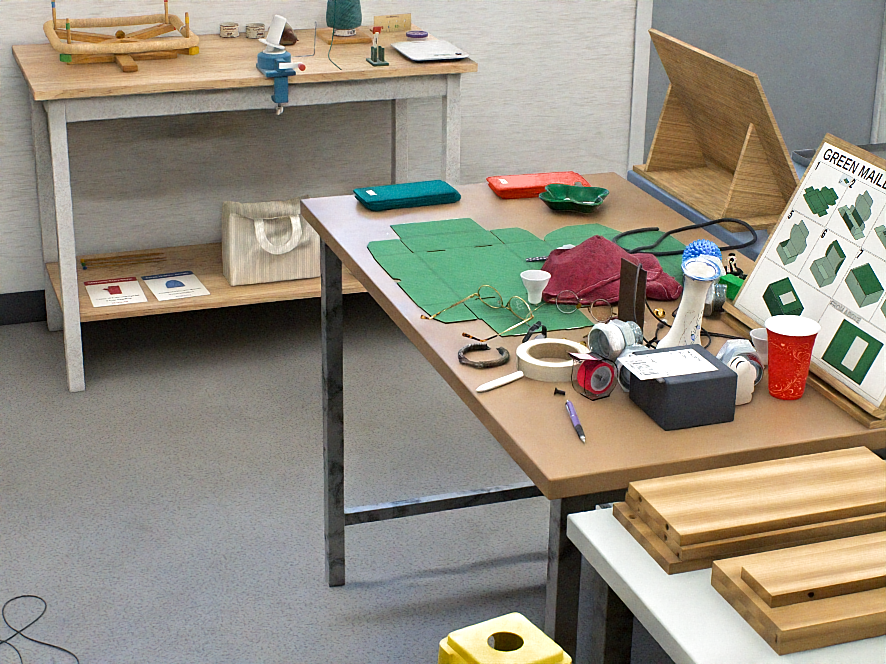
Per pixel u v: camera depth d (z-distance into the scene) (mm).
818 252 2538
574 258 2783
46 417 4329
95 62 4428
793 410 2360
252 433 4256
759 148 3118
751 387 2371
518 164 5314
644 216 3201
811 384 2438
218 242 5003
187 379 4575
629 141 5408
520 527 3806
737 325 2635
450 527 3801
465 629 1696
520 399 2383
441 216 3183
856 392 2353
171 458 4114
